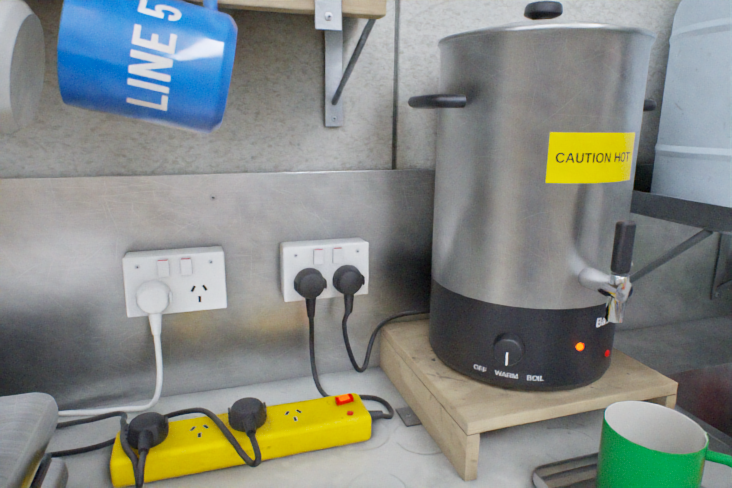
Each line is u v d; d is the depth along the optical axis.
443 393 0.583
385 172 0.727
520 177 0.528
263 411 0.579
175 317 0.681
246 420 0.553
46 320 0.633
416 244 0.768
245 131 0.663
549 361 0.566
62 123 0.598
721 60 0.654
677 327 0.955
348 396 0.626
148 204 0.640
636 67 0.519
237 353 0.718
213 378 0.715
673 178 0.732
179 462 0.536
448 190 0.594
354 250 0.697
